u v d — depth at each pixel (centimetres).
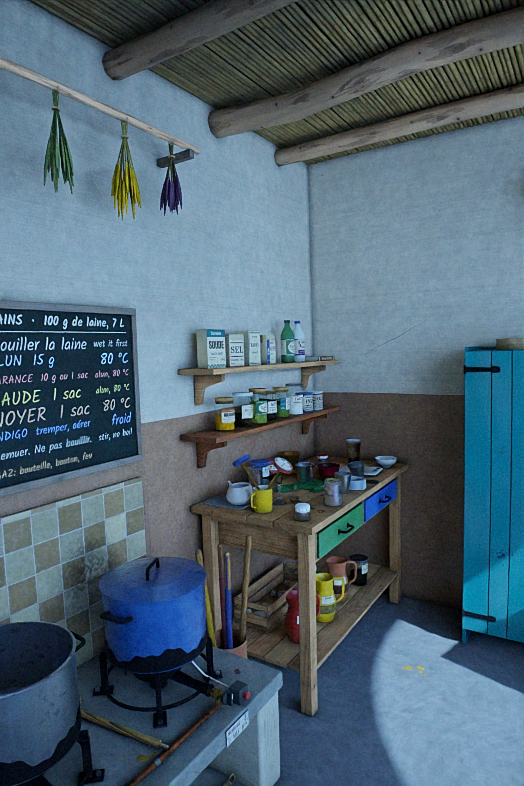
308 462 275.1
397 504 297.3
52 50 168.6
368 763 182.7
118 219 195.1
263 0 149.7
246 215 267.1
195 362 234.7
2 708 108.3
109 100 189.8
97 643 186.9
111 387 191.2
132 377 200.0
